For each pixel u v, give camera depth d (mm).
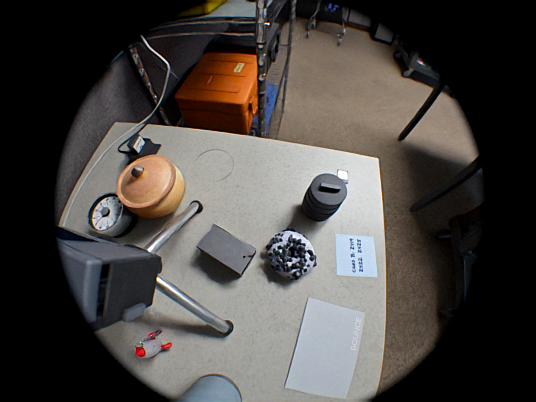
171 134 439
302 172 404
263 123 597
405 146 1437
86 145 388
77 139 356
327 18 2421
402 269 1042
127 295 113
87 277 87
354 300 304
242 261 289
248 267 321
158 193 285
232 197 375
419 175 1324
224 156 415
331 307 296
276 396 243
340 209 371
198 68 679
